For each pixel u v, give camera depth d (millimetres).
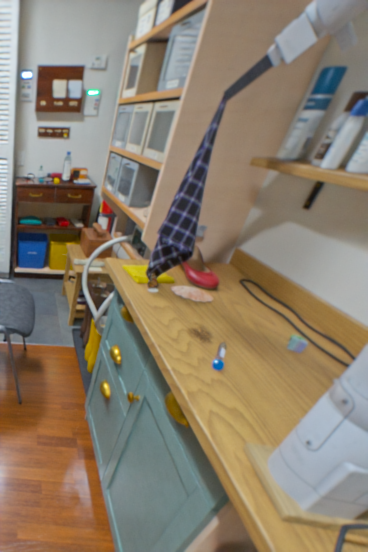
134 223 1709
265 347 720
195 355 692
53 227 2727
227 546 638
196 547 652
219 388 608
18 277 3065
